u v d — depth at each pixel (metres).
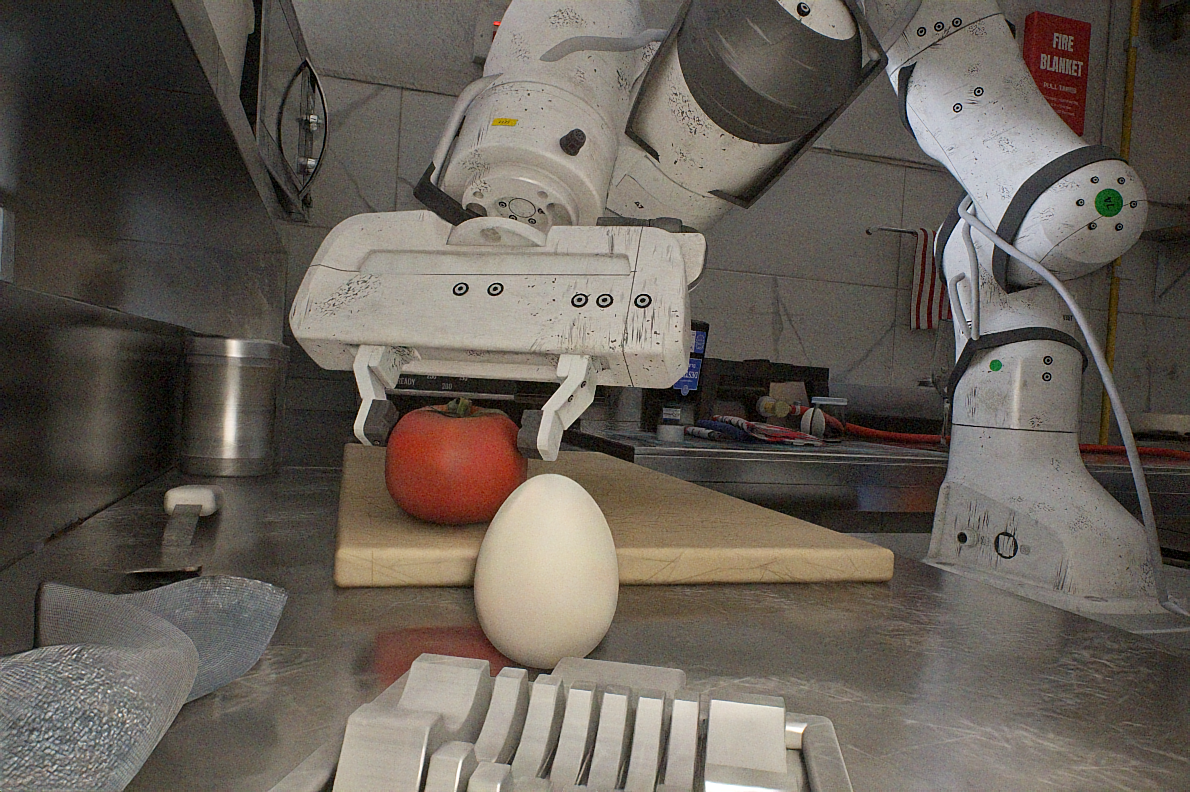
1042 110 0.756
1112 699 0.250
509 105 0.432
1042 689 0.255
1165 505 1.402
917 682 0.254
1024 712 0.235
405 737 0.134
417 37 1.701
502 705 0.162
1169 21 2.190
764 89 0.418
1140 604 0.678
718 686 0.241
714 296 1.912
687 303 0.394
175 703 0.167
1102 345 2.242
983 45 0.759
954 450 0.824
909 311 2.064
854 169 2.004
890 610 0.340
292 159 1.422
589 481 0.586
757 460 1.158
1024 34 2.124
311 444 0.910
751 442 1.302
